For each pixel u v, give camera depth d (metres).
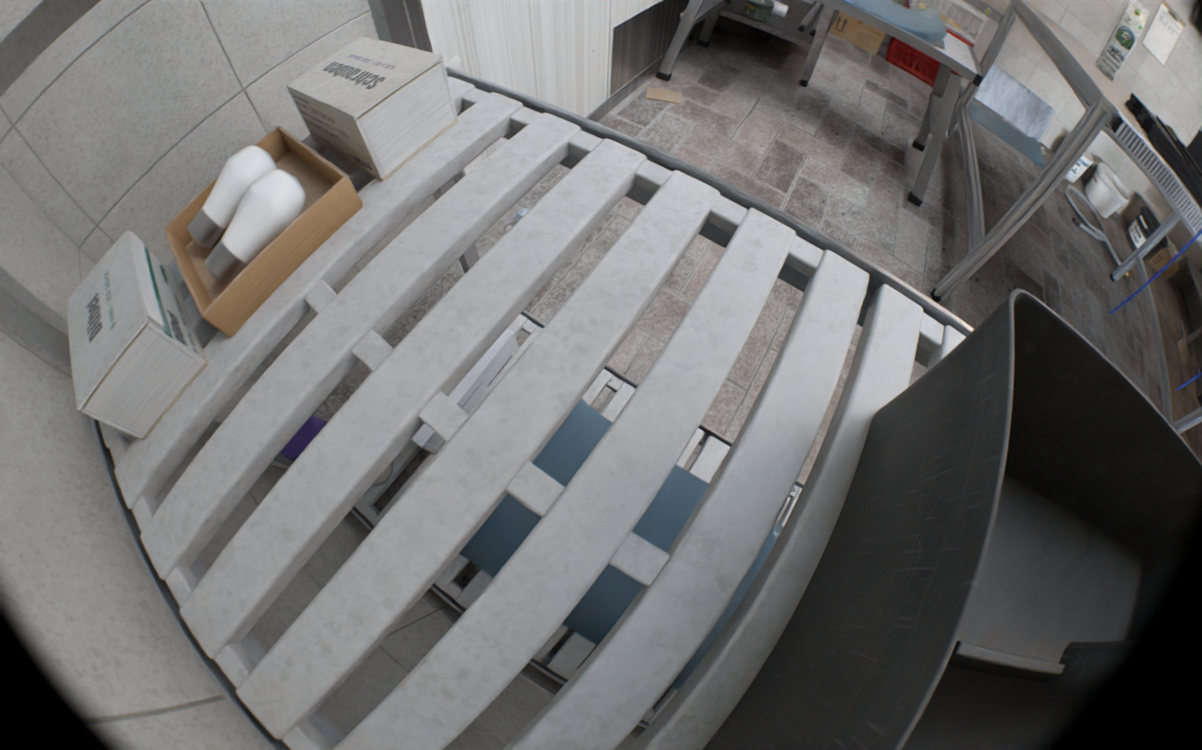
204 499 0.155
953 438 0.102
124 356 0.143
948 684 0.091
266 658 0.113
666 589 0.149
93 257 0.341
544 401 0.198
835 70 1.616
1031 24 0.649
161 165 0.402
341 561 0.400
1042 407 0.116
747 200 0.272
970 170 0.956
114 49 0.263
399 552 0.155
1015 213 0.637
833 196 1.160
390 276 0.237
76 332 0.142
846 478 0.170
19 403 0.104
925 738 0.074
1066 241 1.090
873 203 1.150
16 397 0.103
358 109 0.235
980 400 0.096
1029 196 0.590
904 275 1.001
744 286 0.232
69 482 0.117
